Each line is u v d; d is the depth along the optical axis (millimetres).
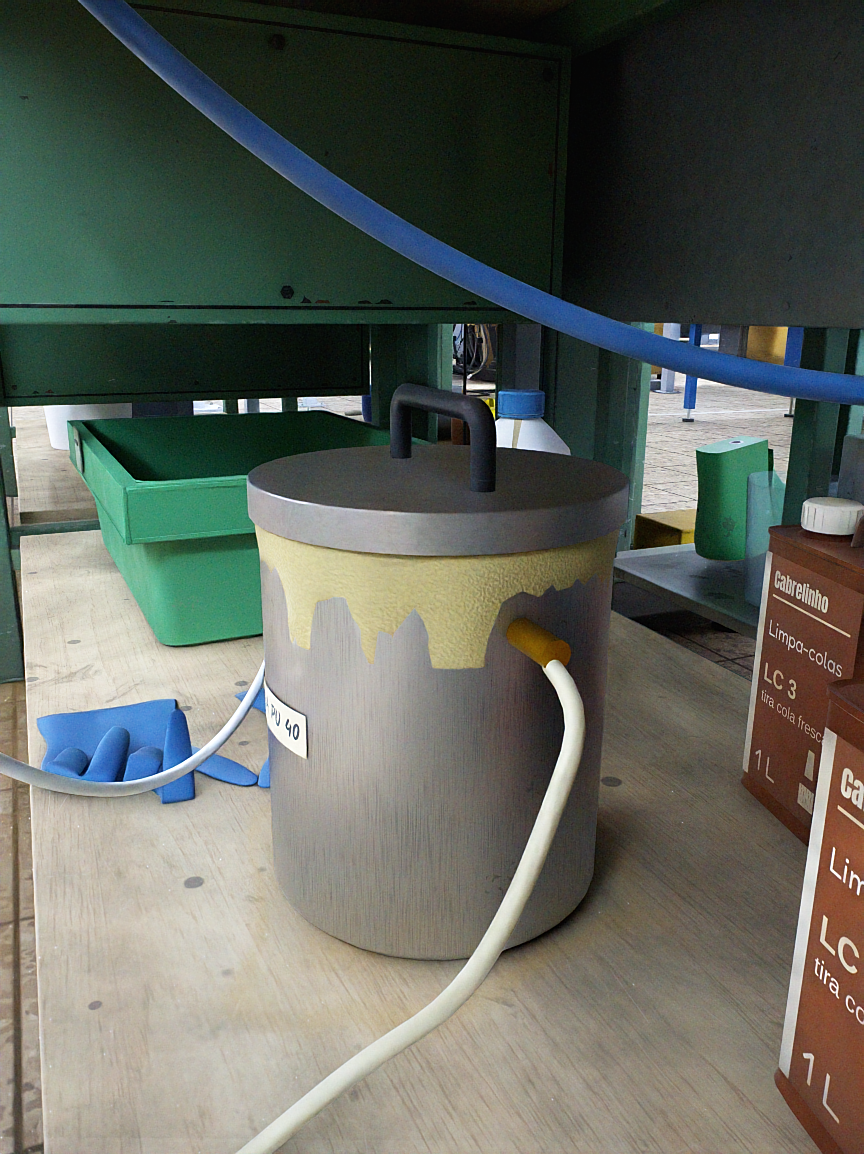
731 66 870
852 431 1388
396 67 868
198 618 847
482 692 403
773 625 569
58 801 590
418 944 437
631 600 1496
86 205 794
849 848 322
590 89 1077
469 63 894
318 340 1520
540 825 330
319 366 1532
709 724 706
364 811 424
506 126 925
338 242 888
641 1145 351
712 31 888
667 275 986
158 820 569
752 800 597
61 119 770
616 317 1077
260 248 860
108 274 814
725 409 4905
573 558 405
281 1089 374
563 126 950
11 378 1352
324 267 889
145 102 791
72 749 632
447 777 412
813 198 799
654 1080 380
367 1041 399
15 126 758
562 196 970
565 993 428
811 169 797
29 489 1575
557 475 457
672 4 811
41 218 783
